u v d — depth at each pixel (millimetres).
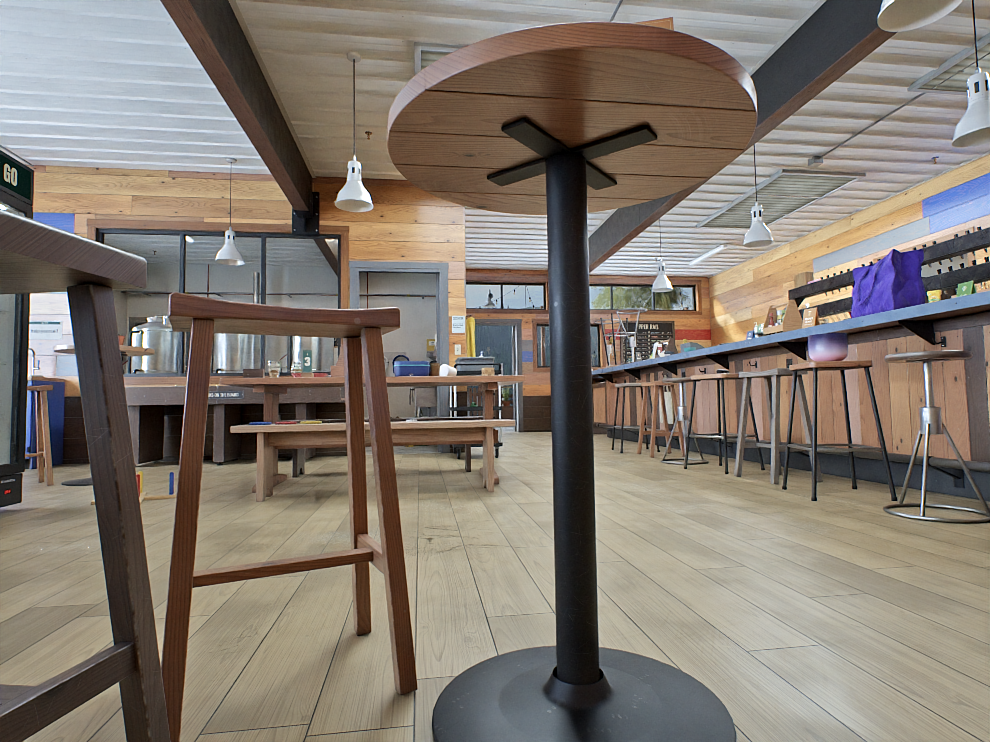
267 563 1141
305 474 4677
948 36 4059
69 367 6020
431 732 956
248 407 6256
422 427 3497
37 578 1880
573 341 1008
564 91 842
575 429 999
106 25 3910
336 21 3910
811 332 3905
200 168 6254
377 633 1376
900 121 5273
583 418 1004
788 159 6094
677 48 760
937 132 5530
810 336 3310
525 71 789
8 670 1212
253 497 3514
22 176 3291
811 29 3895
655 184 1208
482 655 1246
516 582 1752
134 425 5498
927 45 4159
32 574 1927
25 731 593
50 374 5989
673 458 5315
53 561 2090
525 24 3945
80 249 660
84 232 6122
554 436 1019
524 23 3938
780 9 3865
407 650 1091
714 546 2144
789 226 8455
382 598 1627
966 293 3155
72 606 1604
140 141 5569
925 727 946
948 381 3189
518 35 754
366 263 6531
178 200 6281
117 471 733
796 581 1716
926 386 2688
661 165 1111
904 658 1197
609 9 3836
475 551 2130
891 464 3574
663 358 6280
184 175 6308
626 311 11484
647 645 1283
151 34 4010
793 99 4101
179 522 953
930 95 4848
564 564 993
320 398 5699
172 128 5354
